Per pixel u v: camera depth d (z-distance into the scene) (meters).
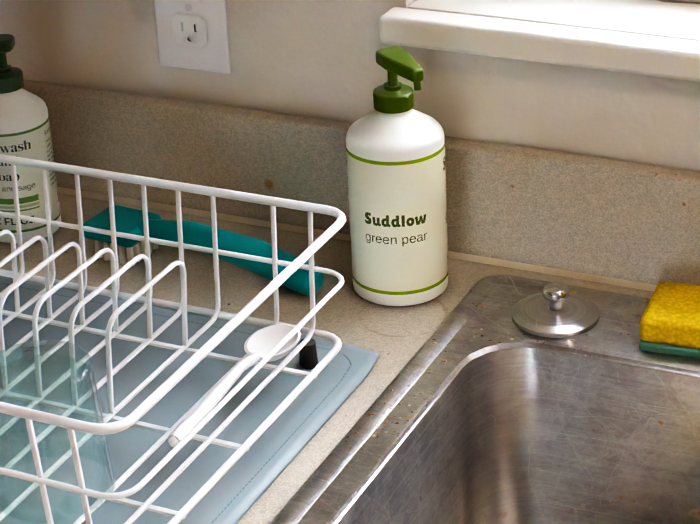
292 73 1.509
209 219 1.577
